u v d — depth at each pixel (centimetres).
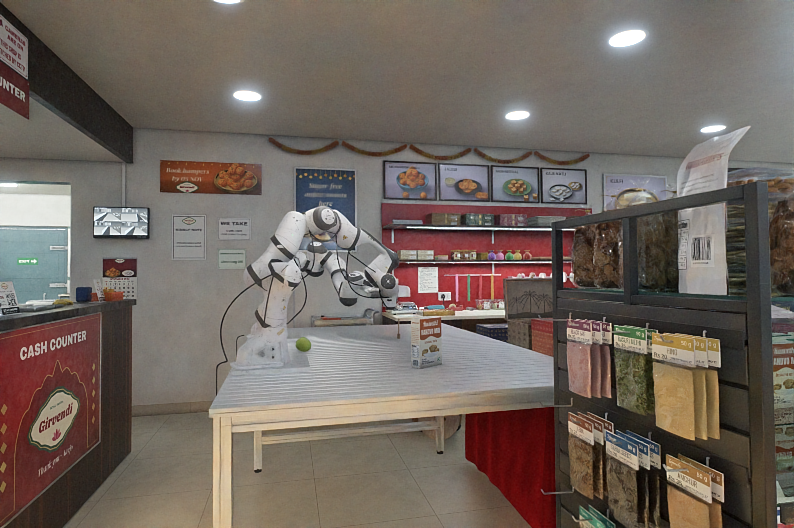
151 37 269.3
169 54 290.2
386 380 158.0
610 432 106.6
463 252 477.3
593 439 112.5
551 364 183.2
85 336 262.2
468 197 499.6
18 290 775.4
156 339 431.3
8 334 190.3
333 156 471.1
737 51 292.4
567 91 354.8
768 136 478.2
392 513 250.2
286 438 308.8
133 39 271.4
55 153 398.3
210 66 307.4
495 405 145.4
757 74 326.9
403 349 222.3
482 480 289.1
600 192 535.9
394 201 483.4
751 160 581.7
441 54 293.2
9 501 190.7
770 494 80.2
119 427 315.7
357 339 257.6
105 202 425.2
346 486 282.5
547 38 274.2
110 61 299.0
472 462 310.4
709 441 90.6
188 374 436.3
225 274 445.8
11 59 241.7
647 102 379.3
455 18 251.9
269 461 321.2
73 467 248.3
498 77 328.4
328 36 269.8
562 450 140.9
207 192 443.9
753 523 82.1
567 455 137.6
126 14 245.4
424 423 329.4
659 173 553.7
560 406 132.5
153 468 311.1
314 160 466.9
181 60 298.4
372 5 239.0
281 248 185.8
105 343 291.9
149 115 400.4
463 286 495.2
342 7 240.6
